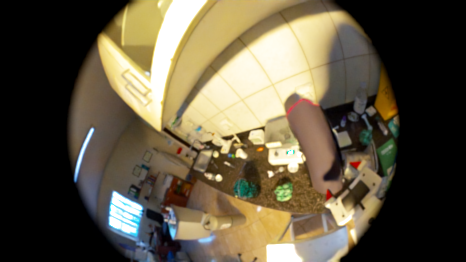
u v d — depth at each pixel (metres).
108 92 0.388
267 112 0.513
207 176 0.804
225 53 0.294
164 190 1.937
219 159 0.845
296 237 0.369
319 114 0.167
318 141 0.169
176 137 2.018
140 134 1.797
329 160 0.147
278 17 0.109
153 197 1.583
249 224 0.838
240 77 0.382
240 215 0.944
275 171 0.423
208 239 0.888
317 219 0.373
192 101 0.618
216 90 0.486
